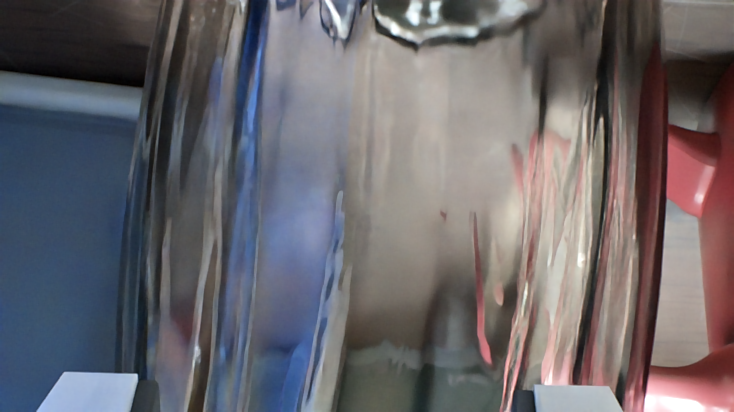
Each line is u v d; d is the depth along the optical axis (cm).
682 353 38.1
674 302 36.9
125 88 32.8
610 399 14.4
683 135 31.1
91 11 32.3
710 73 32.1
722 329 28.5
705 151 30.8
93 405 14.3
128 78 33.5
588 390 14.5
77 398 14.4
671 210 34.8
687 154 31.0
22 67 33.6
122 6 32.2
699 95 32.5
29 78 32.7
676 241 35.5
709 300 29.8
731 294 28.4
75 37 32.9
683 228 35.2
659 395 26.9
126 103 32.5
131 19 32.4
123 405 14.3
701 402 27.0
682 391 26.9
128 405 14.3
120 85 32.9
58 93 32.6
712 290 29.6
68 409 14.3
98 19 32.5
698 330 37.5
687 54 31.8
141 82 33.5
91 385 14.6
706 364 27.1
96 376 14.7
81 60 33.3
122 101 32.5
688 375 26.9
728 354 27.3
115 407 14.3
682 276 36.2
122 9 32.2
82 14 32.4
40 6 32.4
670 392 26.9
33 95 32.5
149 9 32.2
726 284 28.7
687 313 37.1
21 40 33.0
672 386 26.9
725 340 28.2
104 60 33.2
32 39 33.0
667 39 31.6
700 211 31.4
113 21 32.5
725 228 29.5
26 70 33.6
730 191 29.7
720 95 31.6
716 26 31.2
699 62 31.9
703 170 30.8
